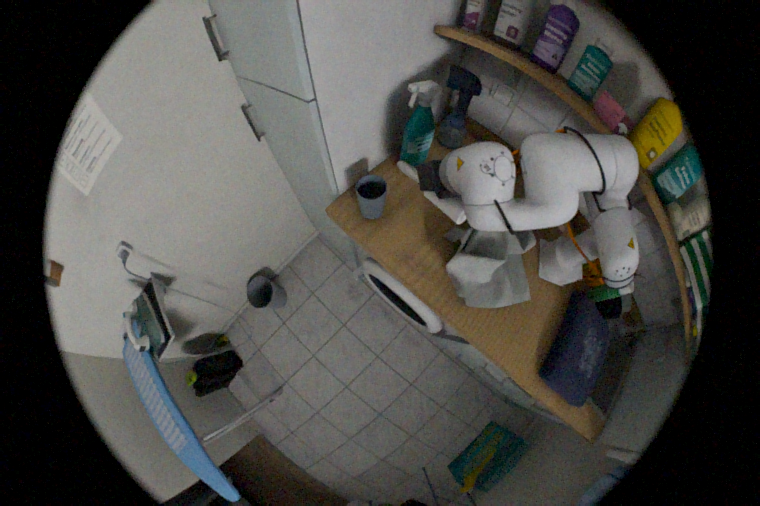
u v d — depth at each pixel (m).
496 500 0.487
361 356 1.218
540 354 0.412
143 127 0.221
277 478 0.796
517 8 0.142
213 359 0.874
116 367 0.283
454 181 0.270
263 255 1.120
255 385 1.101
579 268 0.419
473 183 0.227
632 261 0.132
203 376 0.723
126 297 0.378
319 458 0.925
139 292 0.444
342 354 1.219
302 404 1.083
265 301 1.259
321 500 0.738
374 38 0.234
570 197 0.169
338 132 0.375
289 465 0.871
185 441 0.253
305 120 0.322
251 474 0.767
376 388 1.146
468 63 0.446
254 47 0.208
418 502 0.728
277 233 1.103
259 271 1.183
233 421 0.527
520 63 0.226
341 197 0.556
